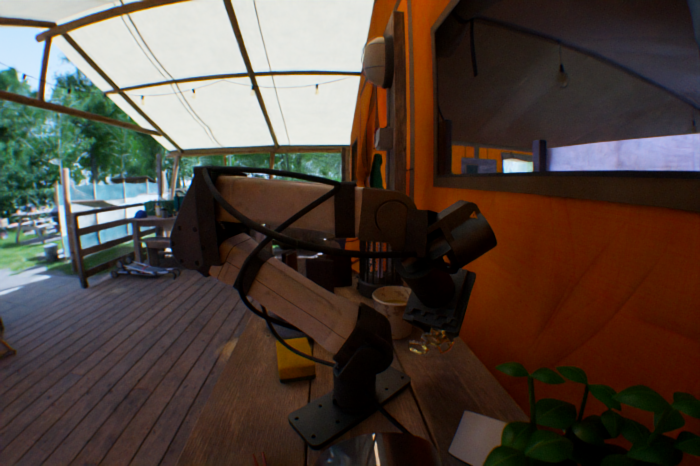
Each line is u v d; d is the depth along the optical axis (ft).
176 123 13.230
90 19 5.483
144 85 9.663
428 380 1.355
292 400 1.199
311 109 13.311
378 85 3.110
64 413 2.809
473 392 1.224
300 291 1.063
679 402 0.205
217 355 5.577
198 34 7.842
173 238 0.994
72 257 9.346
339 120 14.635
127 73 8.802
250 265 1.044
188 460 0.763
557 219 1.305
